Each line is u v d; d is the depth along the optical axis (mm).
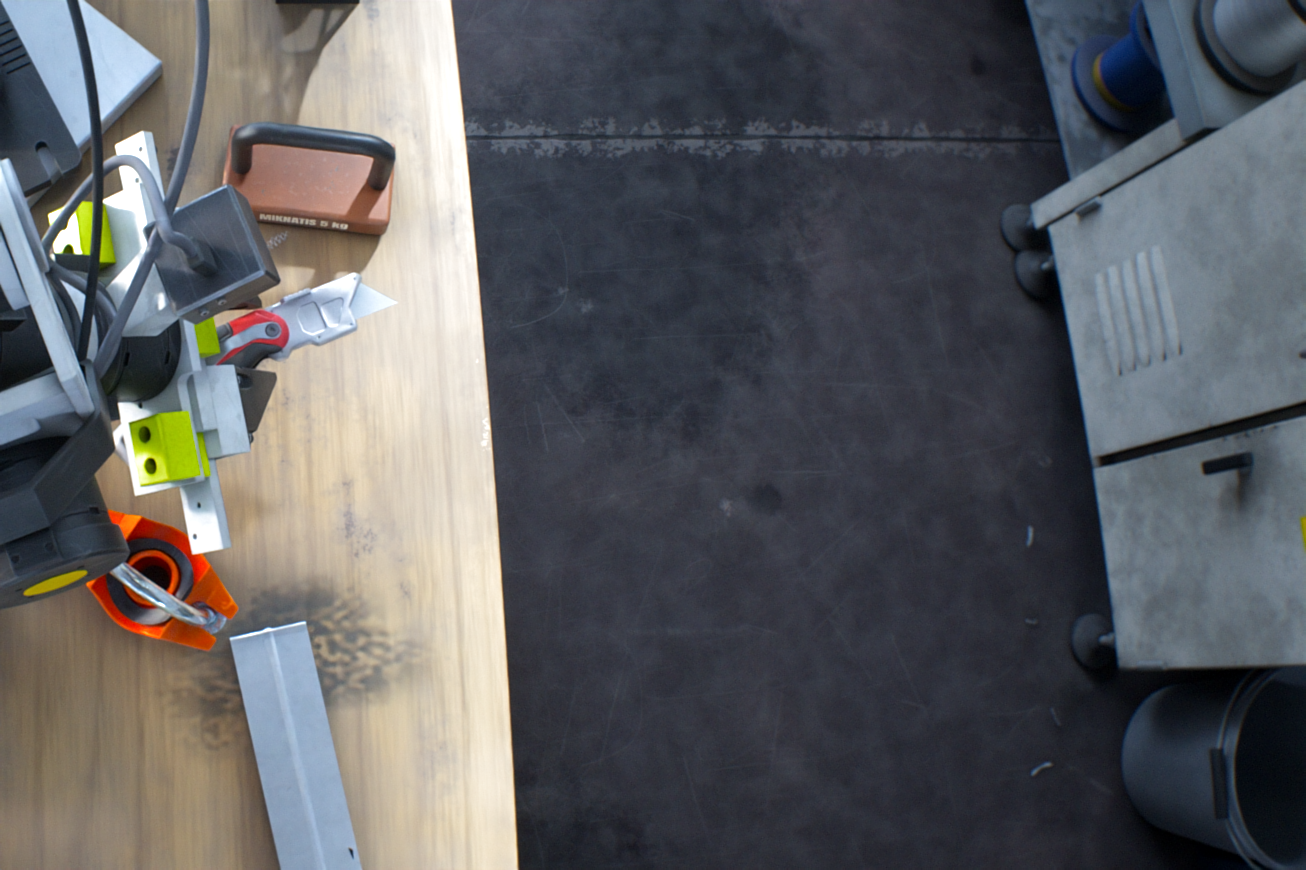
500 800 678
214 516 561
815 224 1706
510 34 1771
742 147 1733
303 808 639
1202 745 1341
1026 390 1649
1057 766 1515
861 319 1671
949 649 1556
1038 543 1593
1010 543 1593
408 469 725
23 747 682
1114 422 1457
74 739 683
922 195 1721
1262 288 1187
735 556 1587
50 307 397
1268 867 1345
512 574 1578
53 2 780
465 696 692
